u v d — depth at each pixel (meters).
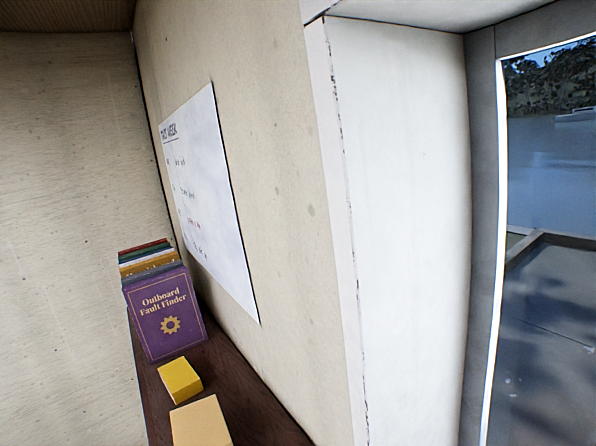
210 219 0.658
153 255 0.912
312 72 0.247
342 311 0.305
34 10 0.786
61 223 1.026
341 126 0.239
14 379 1.008
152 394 0.658
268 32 0.291
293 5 0.247
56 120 0.971
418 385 0.362
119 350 1.191
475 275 0.377
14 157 0.924
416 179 0.295
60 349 1.073
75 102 0.993
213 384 0.674
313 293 0.355
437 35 0.287
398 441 0.363
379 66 0.251
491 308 0.366
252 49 0.326
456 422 0.449
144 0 0.745
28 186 0.956
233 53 0.369
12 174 0.928
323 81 0.238
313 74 0.246
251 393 0.634
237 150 0.437
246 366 0.722
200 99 0.515
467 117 0.331
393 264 0.295
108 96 1.046
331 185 0.267
